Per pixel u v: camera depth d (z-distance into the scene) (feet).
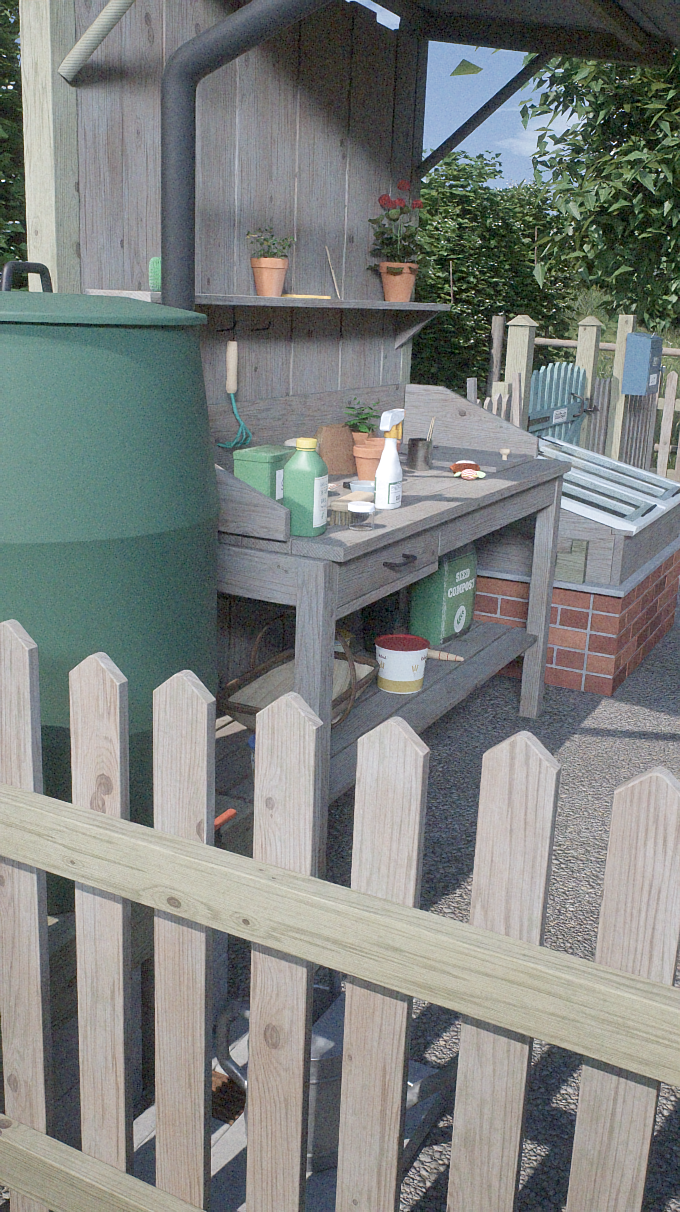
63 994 5.266
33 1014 4.541
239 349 9.263
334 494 8.919
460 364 29.075
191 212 6.309
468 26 11.053
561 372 18.923
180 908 3.868
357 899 3.576
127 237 7.804
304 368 10.275
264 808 3.748
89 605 4.986
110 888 4.006
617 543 12.517
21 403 4.716
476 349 27.792
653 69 25.403
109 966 4.269
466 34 11.079
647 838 3.134
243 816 6.557
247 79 8.756
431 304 11.237
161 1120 4.324
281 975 3.876
